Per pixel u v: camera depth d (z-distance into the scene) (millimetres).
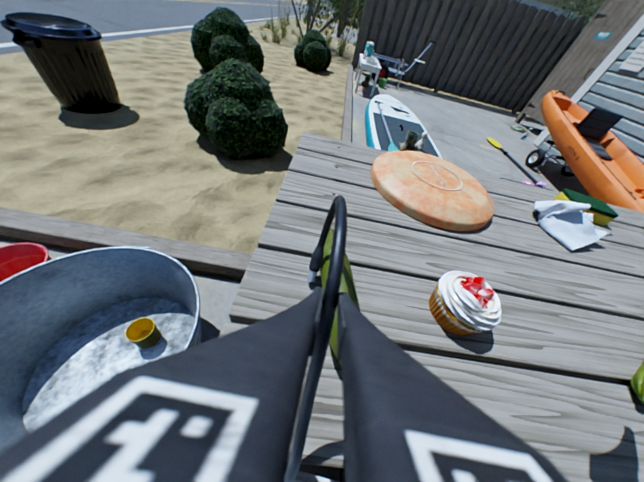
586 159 2421
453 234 374
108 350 818
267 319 64
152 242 1061
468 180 457
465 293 221
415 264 309
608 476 186
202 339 907
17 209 1140
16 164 1342
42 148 1480
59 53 1580
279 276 254
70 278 777
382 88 4844
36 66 1633
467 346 241
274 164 1911
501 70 5438
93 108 1864
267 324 61
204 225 1310
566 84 4185
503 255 362
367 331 69
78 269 779
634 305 342
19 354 707
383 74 4956
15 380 689
